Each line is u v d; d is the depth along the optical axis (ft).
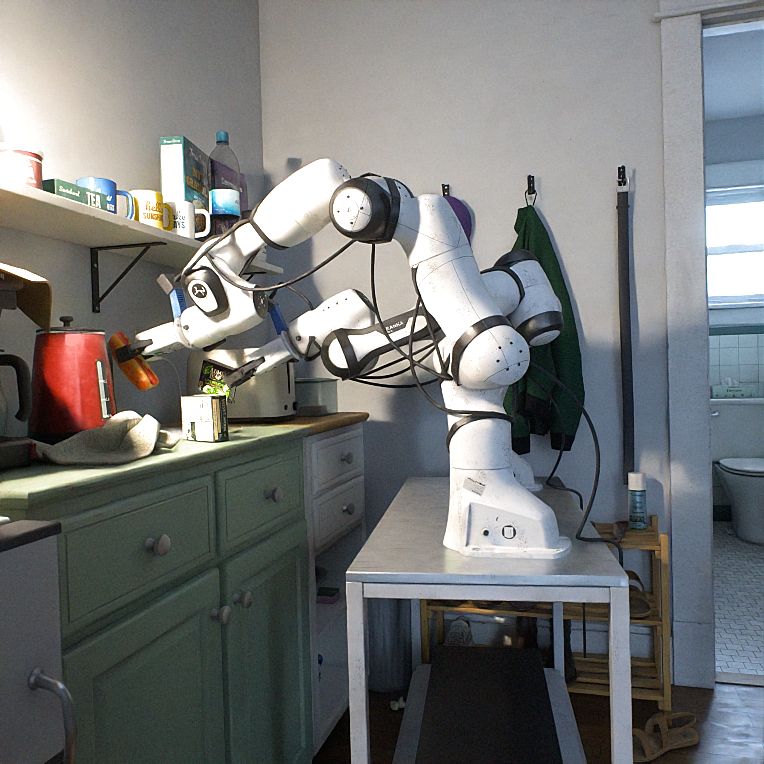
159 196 5.204
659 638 7.037
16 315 4.595
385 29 7.857
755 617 8.899
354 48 7.963
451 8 7.645
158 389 6.131
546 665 6.772
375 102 7.909
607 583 3.405
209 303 4.547
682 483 7.043
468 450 3.938
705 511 6.990
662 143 7.085
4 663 2.184
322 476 5.731
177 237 5.192
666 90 6.997
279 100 8.233
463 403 4.075
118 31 5.700
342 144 8.030
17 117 4.641
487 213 7.590
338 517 6.087
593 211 7.286
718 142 14.131
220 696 3.931
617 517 7.292
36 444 3.486
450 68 7.664
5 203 3.901
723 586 10.148
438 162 7.726
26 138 4.714
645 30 7.104
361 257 7.999
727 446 13.582
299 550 5.082
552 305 4.792
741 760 5.739
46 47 4.912
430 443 7.827
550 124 7.385
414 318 4.148
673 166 6.995
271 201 4.158
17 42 4.656
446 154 7.699
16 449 3.194
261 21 8.272
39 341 4.080
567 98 7.331
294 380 6.432
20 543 2.254
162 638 3.446
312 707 5.531
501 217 7.550
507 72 7.495
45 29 4.907
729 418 13.540
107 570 3.060
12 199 3.819
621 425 7.260
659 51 7.073
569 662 6.757
